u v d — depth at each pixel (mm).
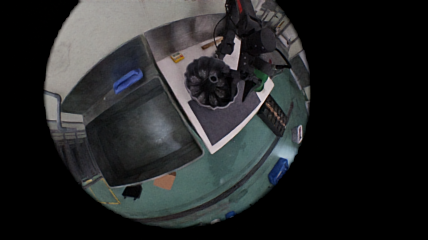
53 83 147
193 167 955
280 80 1309
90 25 150
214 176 881
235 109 384
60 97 197
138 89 452
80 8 81
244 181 768
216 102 384
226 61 475
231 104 392
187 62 475
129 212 564
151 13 258
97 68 267
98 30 187
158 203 722
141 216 552
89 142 344
